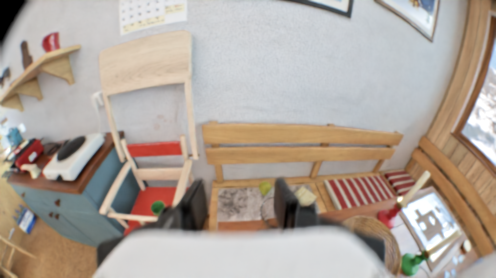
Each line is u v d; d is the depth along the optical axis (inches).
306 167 39.99
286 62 23.17
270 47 21.28
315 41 20.97
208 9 15.94
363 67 24.15
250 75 24.02
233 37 19.54
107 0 9.44
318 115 30.56
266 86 25.63
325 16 18.02
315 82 25.92
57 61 9.85
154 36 15.32
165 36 15.77
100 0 8.78
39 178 12.15
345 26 19.03
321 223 3.24
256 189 37.21
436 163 34.34
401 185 39.41
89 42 12.75
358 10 16.79
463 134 24.87
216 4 15.63
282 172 39.97
